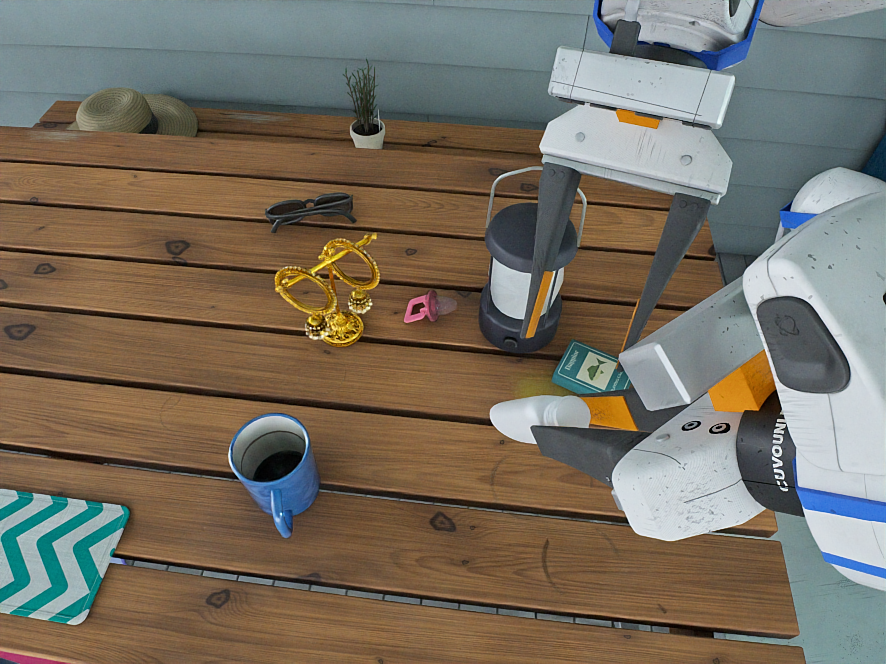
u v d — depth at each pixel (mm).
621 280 884
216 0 1529
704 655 578
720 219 1881
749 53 1475
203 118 1666
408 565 631
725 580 622
